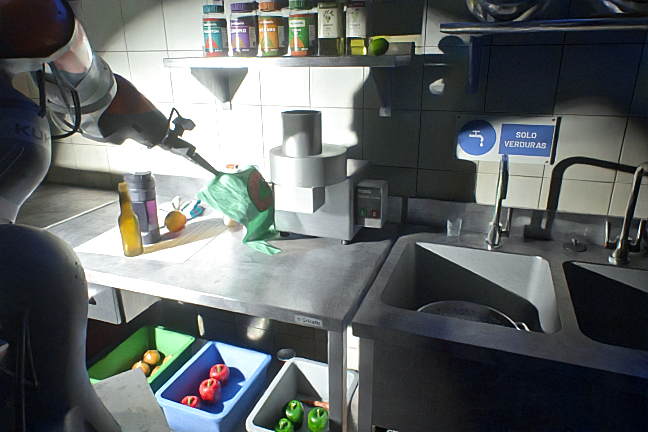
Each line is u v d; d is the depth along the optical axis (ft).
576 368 3.016
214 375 6.073
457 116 4.972
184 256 4.676
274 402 5.517
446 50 4.840
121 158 6.880
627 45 4.284
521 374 3.209
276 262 4.525
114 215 5.904
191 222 5.613
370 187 4.687
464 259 4.870
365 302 3.784
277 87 5.640
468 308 4.711
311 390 6.016
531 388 3.217
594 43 4.376
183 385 5.816
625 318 4.474
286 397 5.827
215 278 4.220
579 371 3.015
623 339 4.537
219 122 6.087
